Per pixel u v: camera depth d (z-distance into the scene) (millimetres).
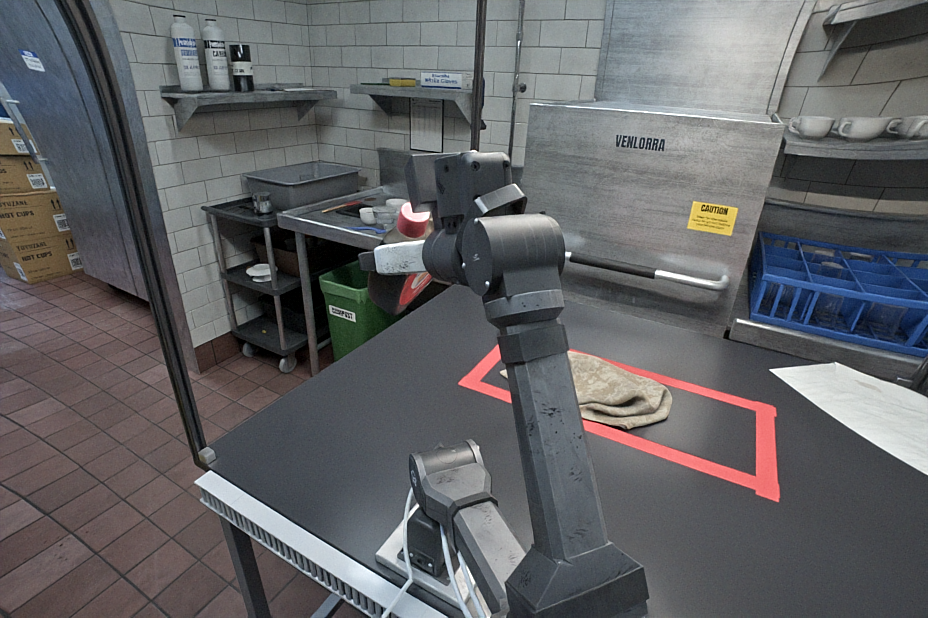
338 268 2437
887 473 805
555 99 2060
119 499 1763
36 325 2914
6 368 2504
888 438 882
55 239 3500
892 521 721
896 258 1546
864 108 1574
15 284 3441
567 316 1294
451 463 571
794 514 714
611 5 1773
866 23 1519
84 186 2815
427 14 2207
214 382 2456
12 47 2567
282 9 2400
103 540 1613
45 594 1480
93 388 2364
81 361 2575
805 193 1727
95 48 524
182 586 1475
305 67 2622
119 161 568
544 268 322
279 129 2578
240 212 2303
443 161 382
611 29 1804
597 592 296
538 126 1399
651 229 1344
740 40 1616
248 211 2323
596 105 1628
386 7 2297
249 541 894
